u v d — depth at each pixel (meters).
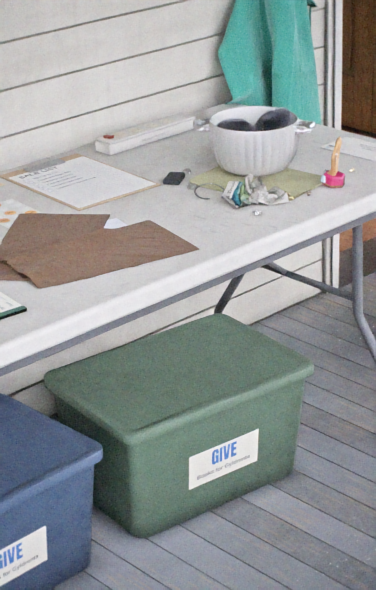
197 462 2.969
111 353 3.158
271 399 3.037
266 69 3.550
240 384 2.999
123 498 2.951
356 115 5.635
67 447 2.772
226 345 3.181
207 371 3.062
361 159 3.065
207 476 3.009
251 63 3.478
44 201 2.880
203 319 3.310
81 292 2.431
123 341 3.597
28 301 2.403
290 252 2.764
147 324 3.643
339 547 2.912
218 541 2.951
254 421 3.032
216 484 3.040
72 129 3.252
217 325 3.283
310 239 2.798
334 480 3.162
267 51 3.541
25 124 3.146
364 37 5.462
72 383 3.031
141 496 2.908
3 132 3.108
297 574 2.827
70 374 3.072
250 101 3.521
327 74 3.840
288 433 3.124
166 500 2.958
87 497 2.789
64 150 3.254
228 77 3.477
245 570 2.848
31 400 3.424
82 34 3.185
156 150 3.177
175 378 3.036
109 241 2.641
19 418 2.891
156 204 2.838
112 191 2.912
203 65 3.499
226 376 3.036
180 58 3.434
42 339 2.299
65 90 3.200
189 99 3.500
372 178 2.943
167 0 3.342
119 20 3.252
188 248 2.599
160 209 2.809
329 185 2.889
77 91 3.227
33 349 2.291
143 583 2.819
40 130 3.183
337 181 2.884
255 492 3.128
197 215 2.769
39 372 3.415
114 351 3.166
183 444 2.918
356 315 3.231
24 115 3.136
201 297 3.765
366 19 5.423
